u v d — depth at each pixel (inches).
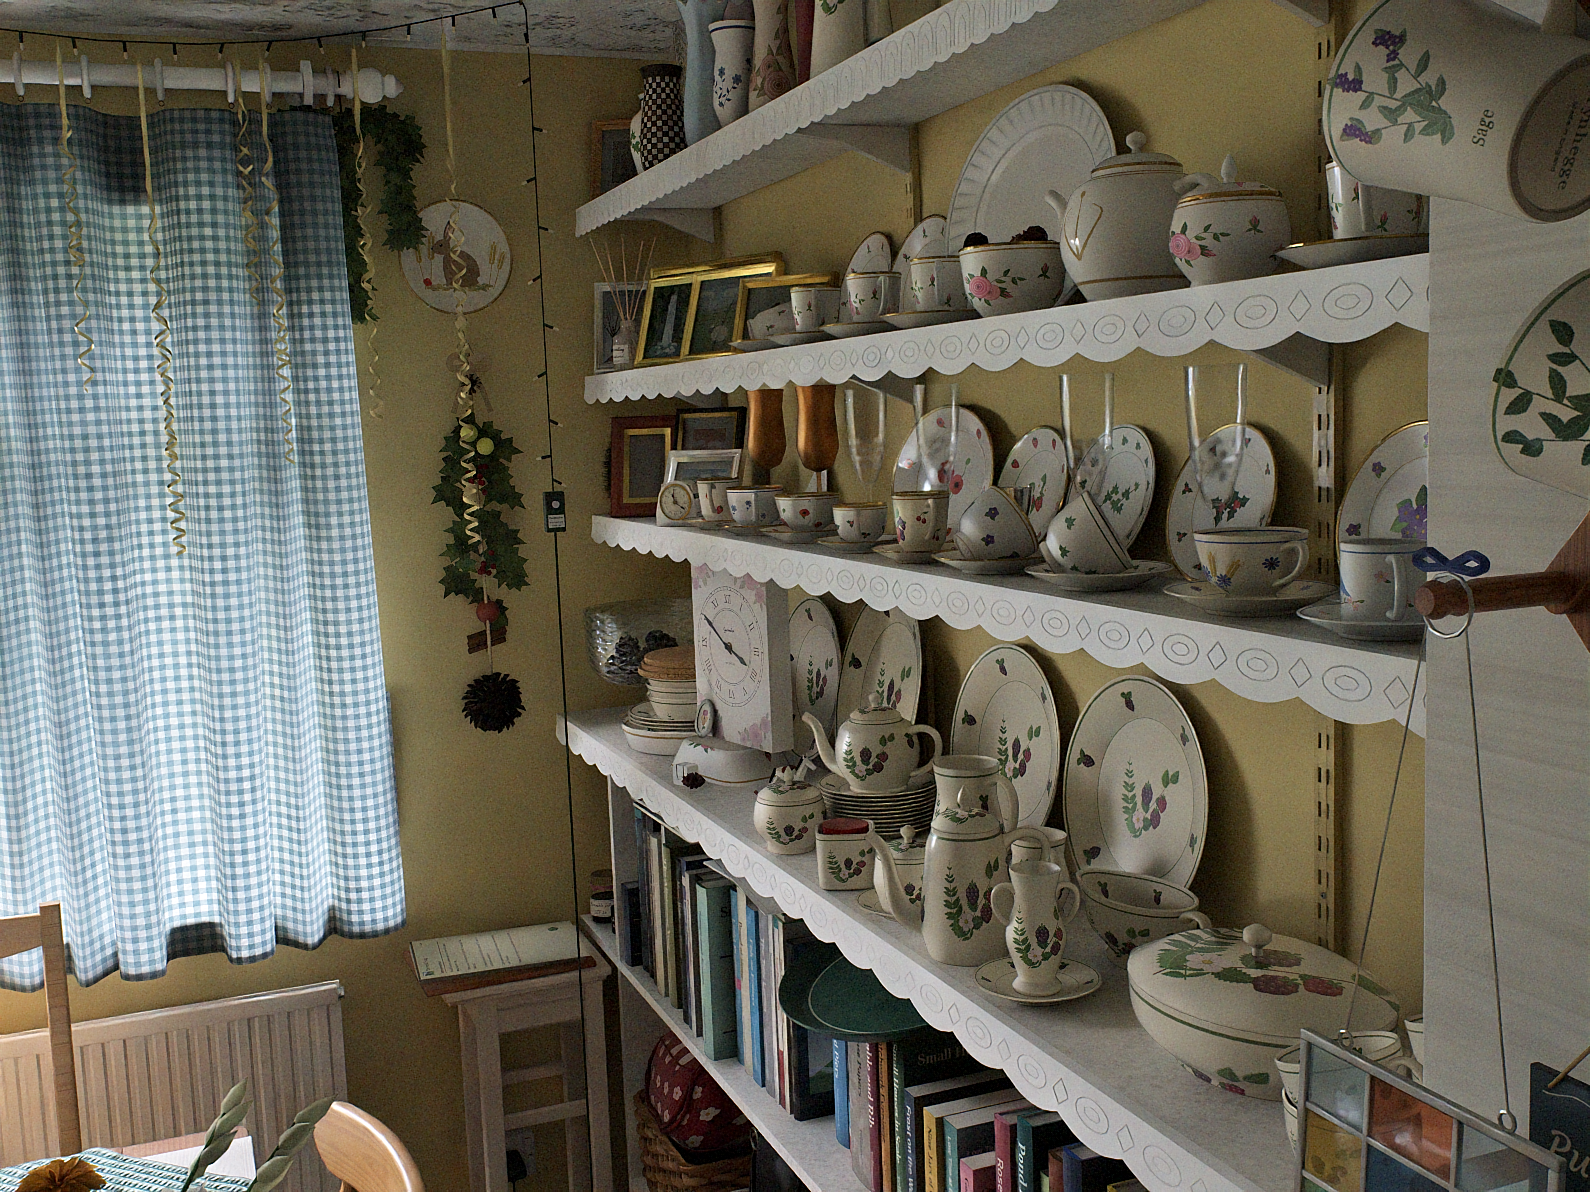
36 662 101.49
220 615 102.56
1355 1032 43.65
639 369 102.10
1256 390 58.22
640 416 112.12
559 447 115.37
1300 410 56.06
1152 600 54.11
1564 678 27.80
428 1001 115.52
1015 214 72.10
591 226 109.83
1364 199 42.13
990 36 62.55
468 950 110.87
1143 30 62.95
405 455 111.28
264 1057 107.65
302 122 101.26
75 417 97.97
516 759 116.32
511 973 106.89
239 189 102.25
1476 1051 30.43
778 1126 82.08
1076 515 57.14
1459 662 30.05
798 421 91.03
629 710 104.05
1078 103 66.48
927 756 85.61
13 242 95.37
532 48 110.38
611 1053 121.27
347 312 104.78
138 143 101.53
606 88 114.23
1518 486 28.41
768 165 92.69
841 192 91.33
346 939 112.86
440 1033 116.08
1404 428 51.01
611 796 106.97
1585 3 25.81
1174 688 64.51
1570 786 27.86
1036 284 61.01
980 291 61.68
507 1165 116.43
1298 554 48.96
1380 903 54.23
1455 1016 30.87
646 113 99.40
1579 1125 25.58
